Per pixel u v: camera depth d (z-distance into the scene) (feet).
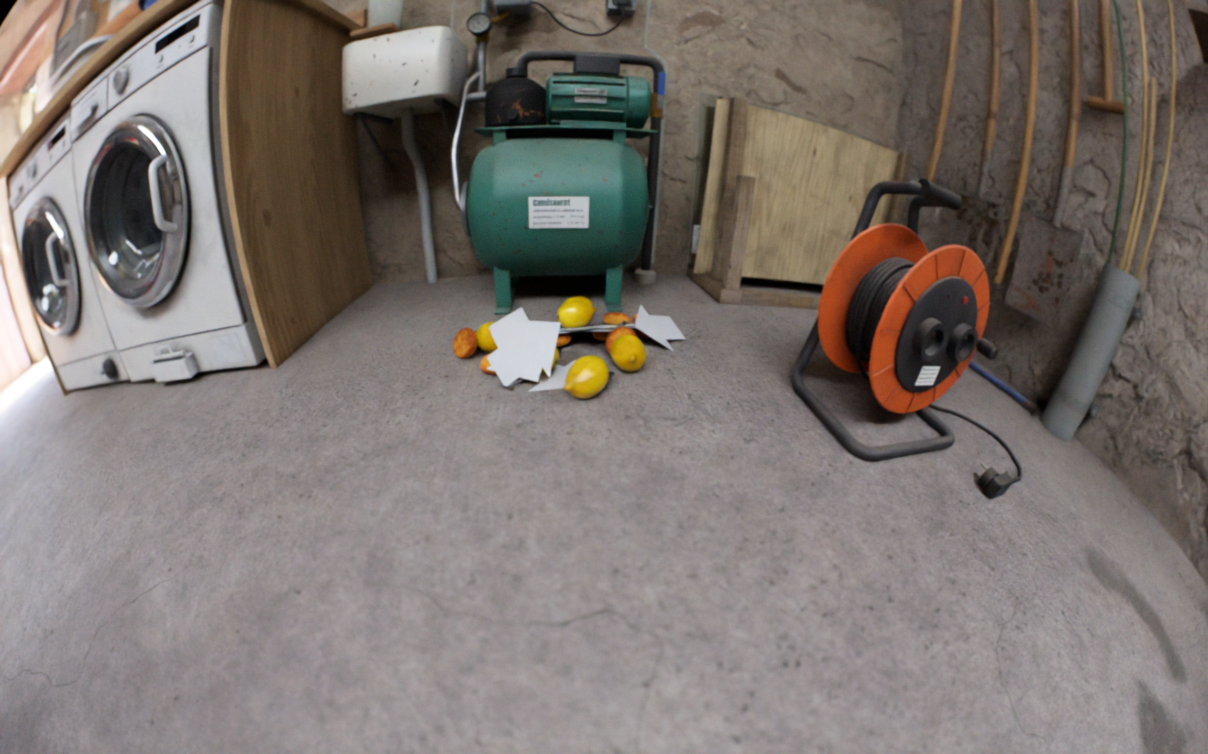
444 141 3.198
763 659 0.914
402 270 3.858
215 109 1.166
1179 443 0.808
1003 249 2.298
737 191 2.989
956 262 1.296
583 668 0.899
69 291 1.121
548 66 2.920
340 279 3.074
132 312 1.559
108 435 1.310
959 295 1.359
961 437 1.857
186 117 1.051
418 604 1.005
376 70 2.014
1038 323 2.233
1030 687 0.601
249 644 0.734
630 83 2.399
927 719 0.656
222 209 1.532
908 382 1.603
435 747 0.659
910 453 1.670
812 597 1.079
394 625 0.931
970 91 2.197
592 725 0.763
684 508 1.419
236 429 1.590
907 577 1.100
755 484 1.535
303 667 0.742
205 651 0.647
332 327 2.819
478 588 1.084
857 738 0.668
